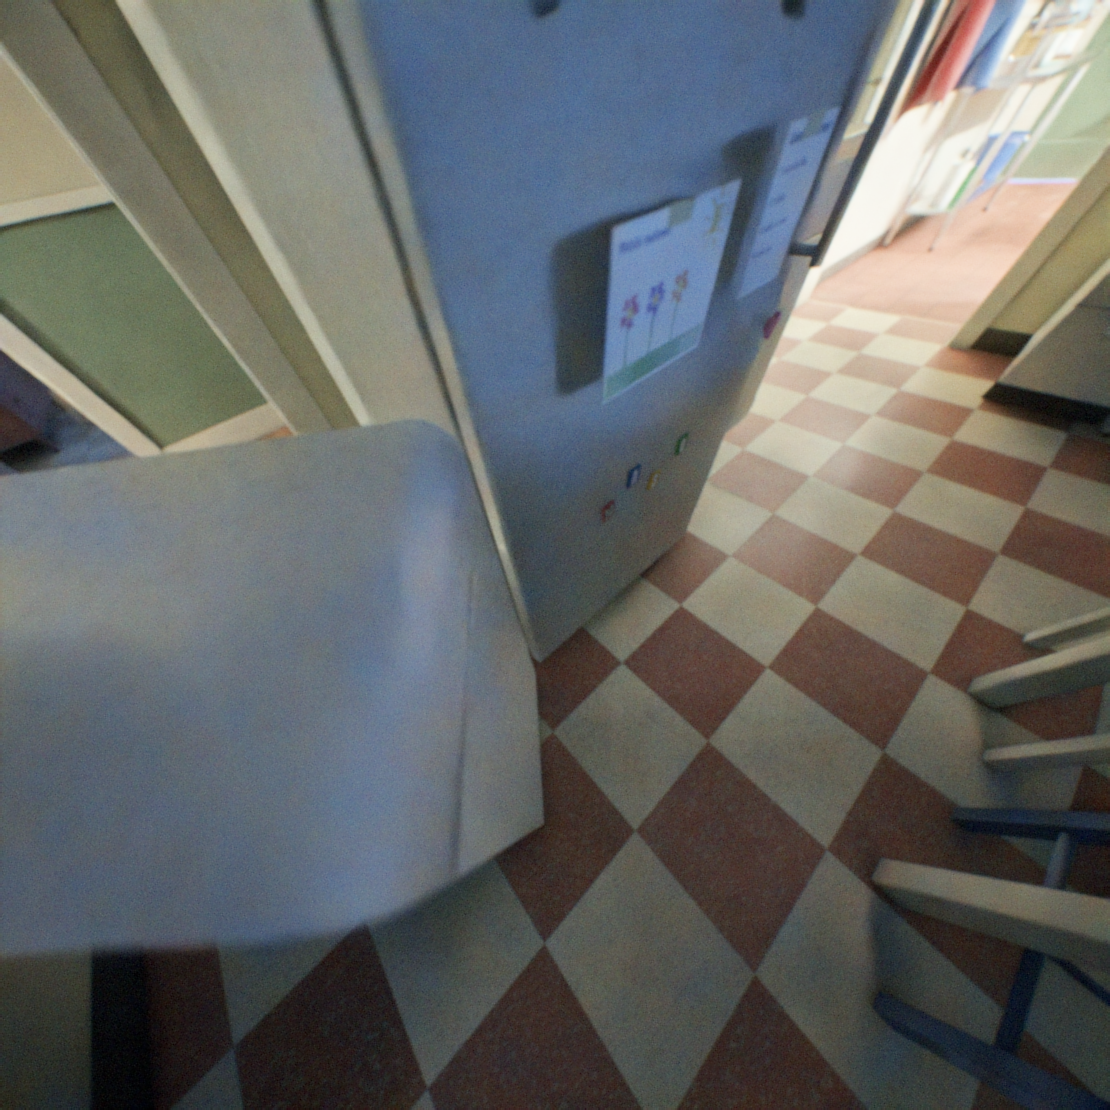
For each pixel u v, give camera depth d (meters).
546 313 0.358
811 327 2.170
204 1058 0.686
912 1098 0.572
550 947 0.721
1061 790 0.773
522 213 0.289
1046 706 0.868
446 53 0.210
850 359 1.904
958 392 1.631
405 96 0.209
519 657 0.672
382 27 0.189
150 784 0.164
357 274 0.381
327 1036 0.684
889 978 0.647
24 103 1.176
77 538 0.285
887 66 1.502
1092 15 2.290
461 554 0.320
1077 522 1.160
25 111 1.185
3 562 0.278
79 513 0.307
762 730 0.908
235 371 1.905
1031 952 0.520
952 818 0.762
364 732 0.174
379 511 0.262
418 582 0.237
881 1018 0.622
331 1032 0.687
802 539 1.245
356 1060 0.662
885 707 0.907
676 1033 0.638
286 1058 0.674
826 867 0.744
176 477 0.324
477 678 0.316
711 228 0.360
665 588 1.191
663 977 0.679
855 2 0.382
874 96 1.566
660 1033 0.640
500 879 0.793
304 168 0.330
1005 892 0.515
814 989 0.650
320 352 0.782
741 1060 0.613
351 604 0.213
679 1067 0.616
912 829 0.763
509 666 0.511
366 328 0.461
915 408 1.599
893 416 1.583
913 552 1.164
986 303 1.703
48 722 0.189
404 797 0.173
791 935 0.692
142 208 0.584
